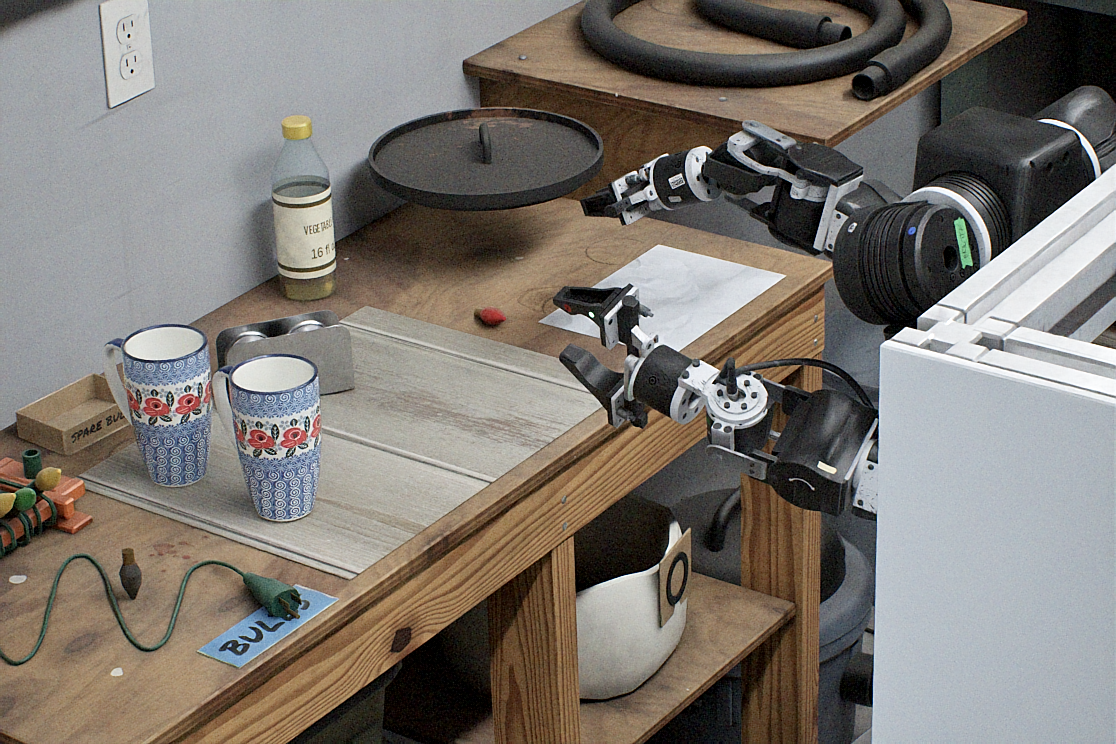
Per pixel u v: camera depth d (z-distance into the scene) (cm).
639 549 340.5
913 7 356.2
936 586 121.2
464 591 282.2
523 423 295.2
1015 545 118.0
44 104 292.7
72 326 304.1
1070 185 259.8
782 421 335.1
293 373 278.3
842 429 258.1
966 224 250.9
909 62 336.7
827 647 374.4
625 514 340.9
